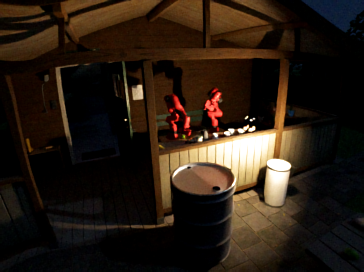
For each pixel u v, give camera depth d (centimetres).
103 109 879.4
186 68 467.9
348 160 404.2
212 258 201.6
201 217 183.8
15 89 343.1
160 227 260.3
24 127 369.6
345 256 120.0
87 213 286.2
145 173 390.7
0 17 156.4
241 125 576.9
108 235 247.5
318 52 362.1
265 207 289.1
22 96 352.3
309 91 872.0
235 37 440.3
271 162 285.9
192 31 448.7
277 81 1037.2
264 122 524.2
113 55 190.0
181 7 334.9
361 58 310.2
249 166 303.5
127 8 282.4
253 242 231.8
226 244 207.0
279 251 214.7
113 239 241.7
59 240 231.4
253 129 325.8
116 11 275.6
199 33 456.0
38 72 353.7
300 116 459.8
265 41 411.7
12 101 163.0
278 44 405.6
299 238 228.4
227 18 338.8
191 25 428.0
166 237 244.6
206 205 179.4
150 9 355.3
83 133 635.7
